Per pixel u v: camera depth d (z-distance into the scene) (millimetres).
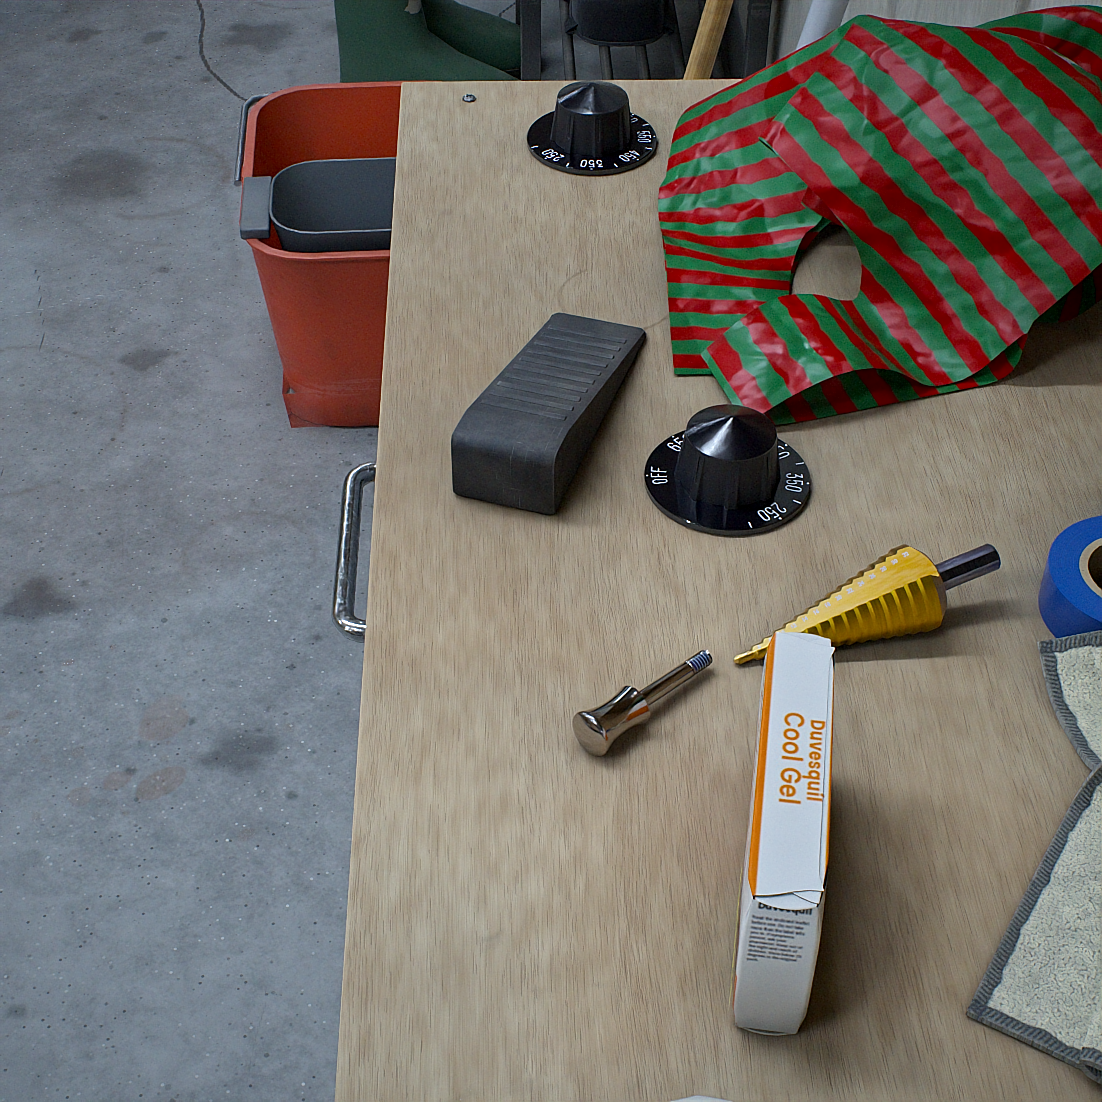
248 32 2850
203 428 2108
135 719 1769
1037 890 552
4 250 2384
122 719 1769
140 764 1726
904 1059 511
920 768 591
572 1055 511
